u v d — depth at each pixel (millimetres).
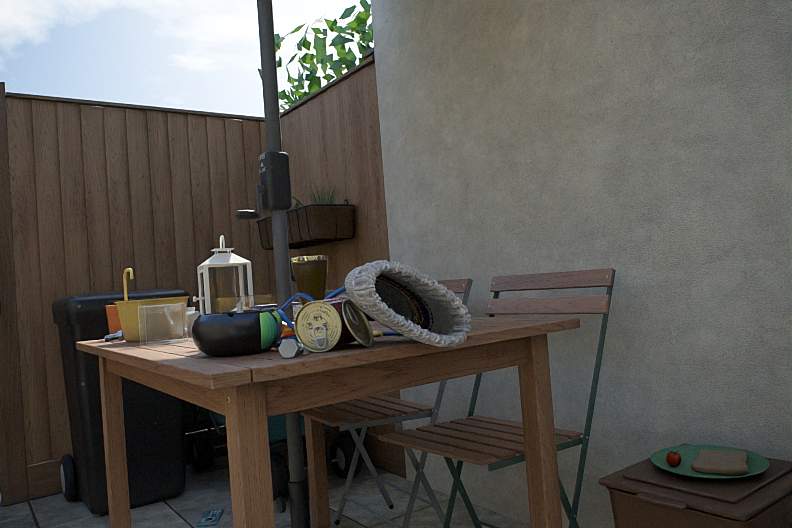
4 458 2627
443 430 1607
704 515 1125
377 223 2690
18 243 2718
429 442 1477
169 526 2255
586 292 1812
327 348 1019
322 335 1021
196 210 3200
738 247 1453
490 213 2120
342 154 2914
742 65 1426
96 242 2909
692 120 1529
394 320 955
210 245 3238
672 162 1577
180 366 961
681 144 1556
